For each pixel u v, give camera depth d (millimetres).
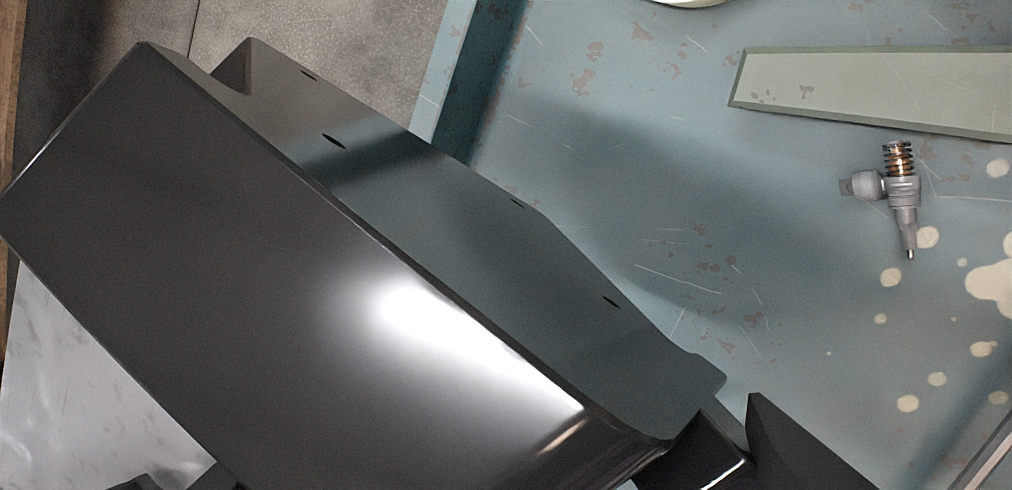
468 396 94
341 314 99
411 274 97
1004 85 221
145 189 109
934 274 274
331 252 100
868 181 265
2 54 1440
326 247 100
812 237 292
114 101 112
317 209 101
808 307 299
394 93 1373
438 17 1294
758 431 111
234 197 105
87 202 112
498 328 94
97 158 112
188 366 105
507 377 93
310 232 101
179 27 1592
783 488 102
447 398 95
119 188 110
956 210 265
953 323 275
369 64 1383
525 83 333
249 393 102
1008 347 267
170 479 493
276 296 102
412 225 114
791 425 107
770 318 308
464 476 94
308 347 100
